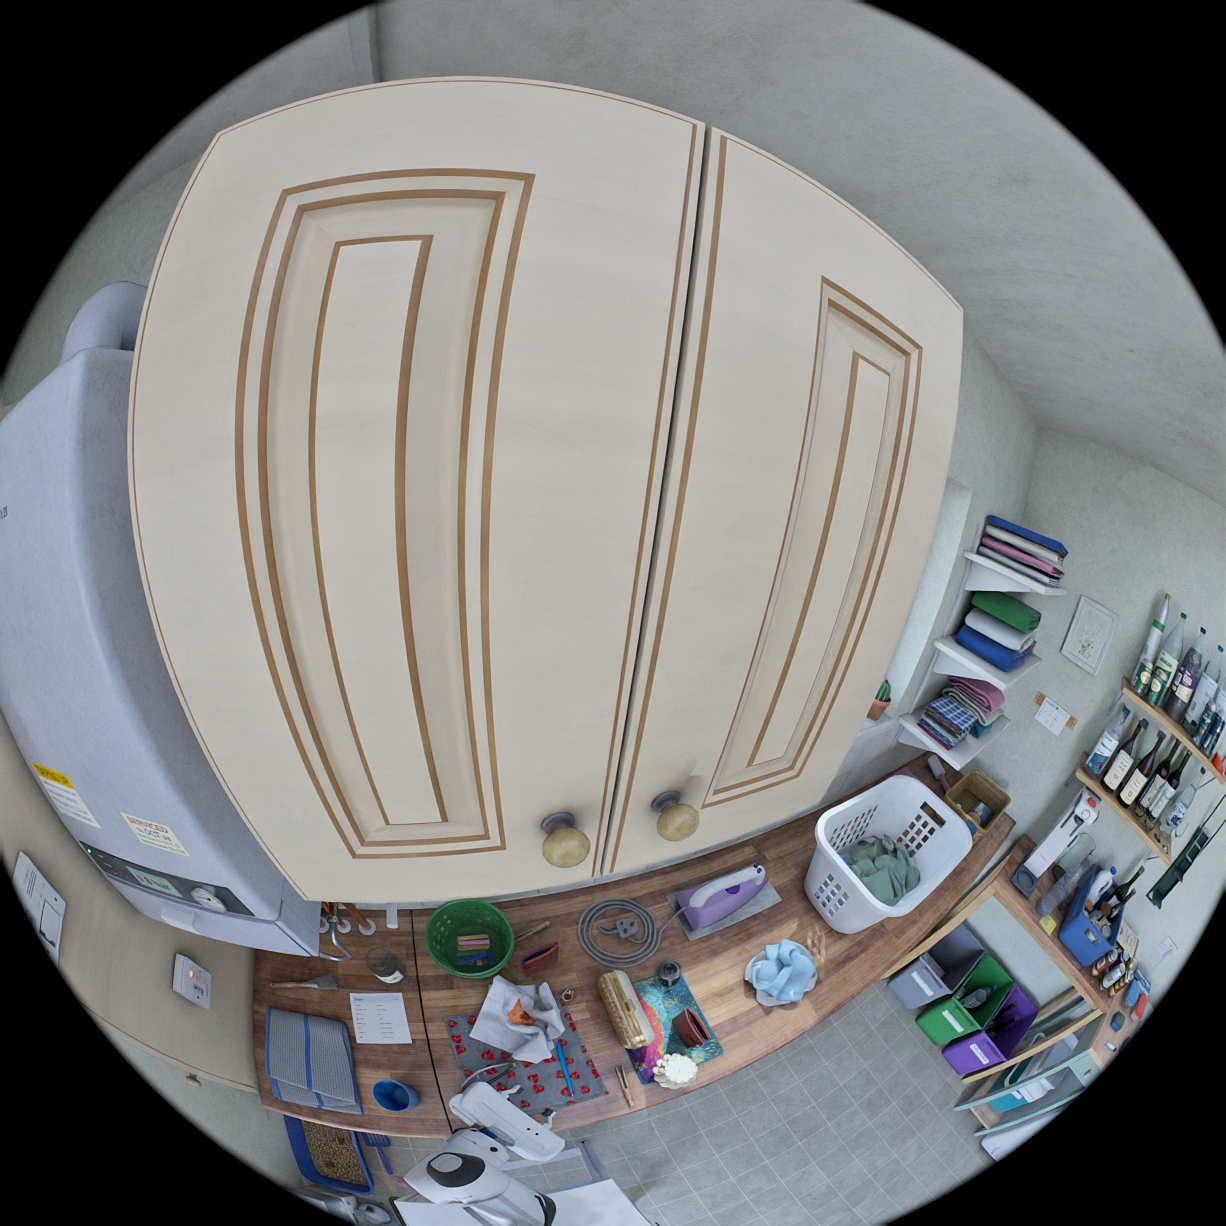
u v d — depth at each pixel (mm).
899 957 658
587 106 86
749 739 328
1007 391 746
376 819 233
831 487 241
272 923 265
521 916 806
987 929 973
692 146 112
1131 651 613
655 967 715
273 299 95
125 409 102
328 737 200
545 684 224
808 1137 458
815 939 766
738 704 291
